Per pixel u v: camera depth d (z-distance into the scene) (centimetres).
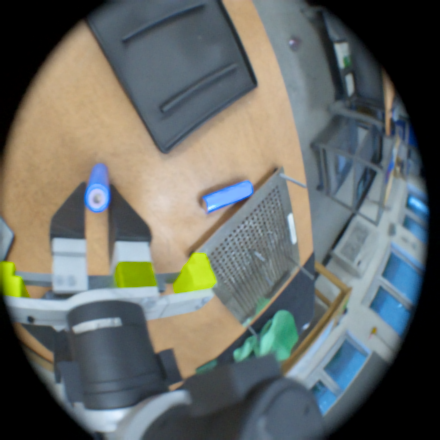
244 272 32.0
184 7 12.8
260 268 34.2
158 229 22.5
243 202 27.6
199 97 18.7
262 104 23.1
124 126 16.4
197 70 17.3
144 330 9.6
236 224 27.0
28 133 10.9
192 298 13.4
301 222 37.8
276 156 27.7
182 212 23.3
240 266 30.8
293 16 101.0
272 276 37.4
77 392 5.8
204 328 34.3
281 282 40.6
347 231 269.3
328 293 249.1
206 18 14.9
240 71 19.5
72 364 6.5
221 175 24.2
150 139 18.3
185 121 19.1
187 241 25.2
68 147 14.1
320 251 261.8
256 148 25.3
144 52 14.0
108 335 7.7
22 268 14.2
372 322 182.7
